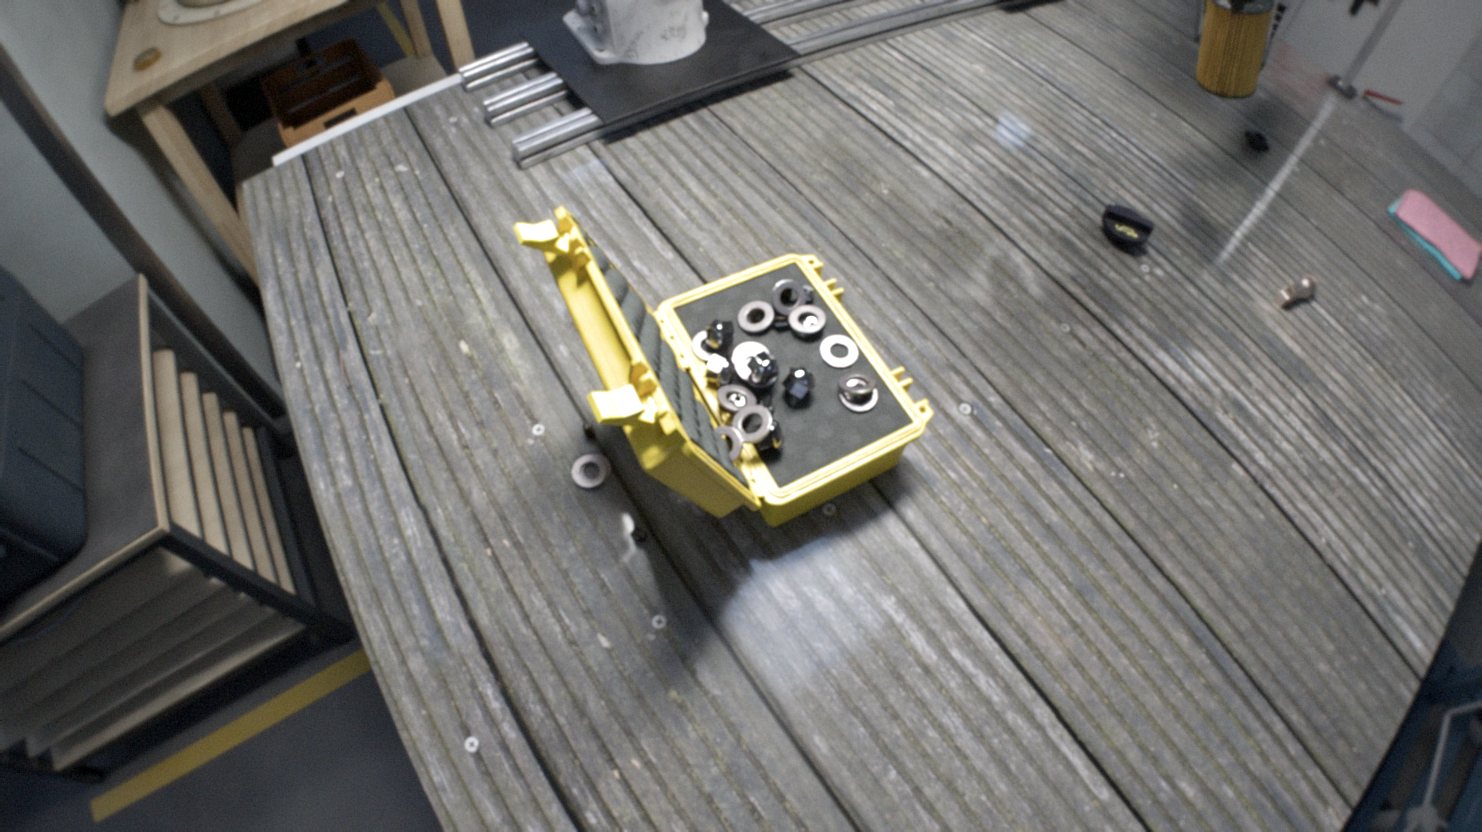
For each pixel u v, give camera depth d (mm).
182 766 1029
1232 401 608
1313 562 513
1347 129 935
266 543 1086
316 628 1094
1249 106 929
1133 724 449
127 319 870
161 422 952
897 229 718
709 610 501
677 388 418
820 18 973
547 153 766
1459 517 531
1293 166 846
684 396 439
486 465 561
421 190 749
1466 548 511
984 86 885
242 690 1126
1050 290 678
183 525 858
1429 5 1148
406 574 507
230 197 1774
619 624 494
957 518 542
